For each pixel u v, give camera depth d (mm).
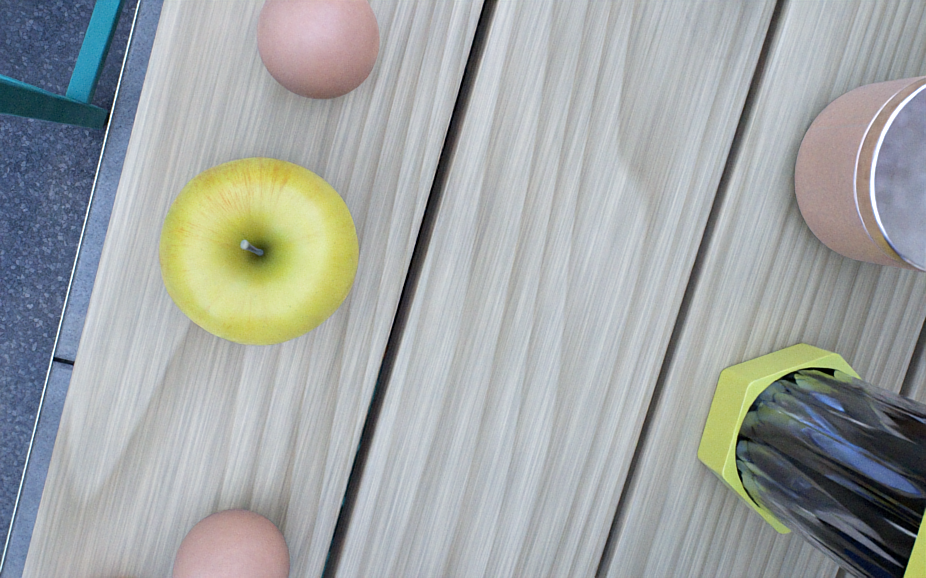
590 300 369
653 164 365
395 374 358
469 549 376
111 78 1072
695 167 369
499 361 365
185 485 348
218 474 350
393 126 342
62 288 1099
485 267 358
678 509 393
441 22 339
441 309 357
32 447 1126
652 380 381
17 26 1043
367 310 351
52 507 339
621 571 392
